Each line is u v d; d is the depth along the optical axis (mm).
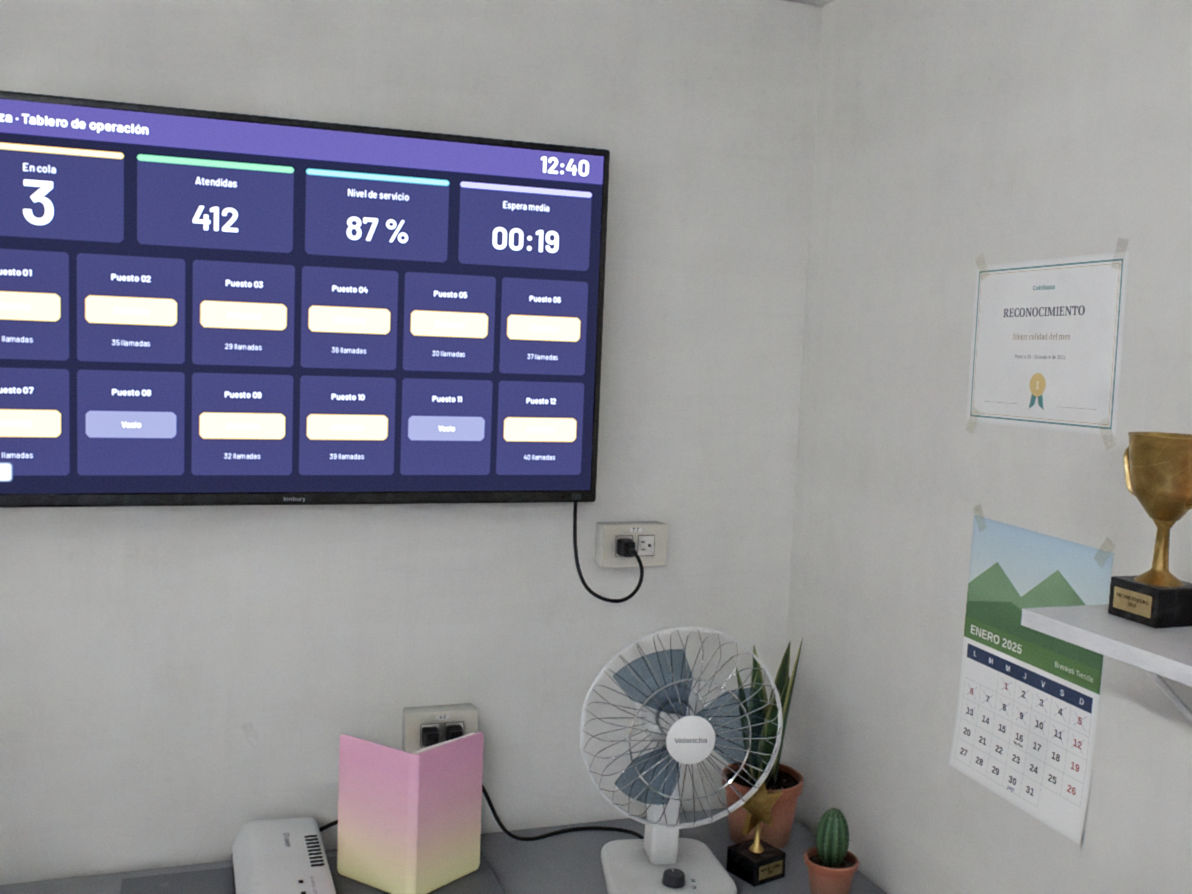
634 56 1907
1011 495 1544
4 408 1584
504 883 1758
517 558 1932
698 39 1941
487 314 1791
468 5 1810
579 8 1868
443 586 1895
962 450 1642
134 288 1622
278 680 1823
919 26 1744
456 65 1813
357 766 1657
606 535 1936
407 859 1618
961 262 1646
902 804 1774
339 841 1686
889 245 1815
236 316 1670
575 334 1842
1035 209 1503
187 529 1754
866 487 1872
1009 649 1545
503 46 1834
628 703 2027
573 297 1834
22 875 1729
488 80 1832
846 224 1933
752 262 2016
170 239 1630
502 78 1839
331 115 1760
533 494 1847
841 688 1940
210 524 1764
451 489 1802
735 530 2061
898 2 1795
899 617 1784
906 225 1772
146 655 1754
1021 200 1529
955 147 1660
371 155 1709
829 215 1984
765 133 1999
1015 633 1534
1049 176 1479
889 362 1813
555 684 1978
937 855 1691
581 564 1971
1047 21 1484
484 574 1916
